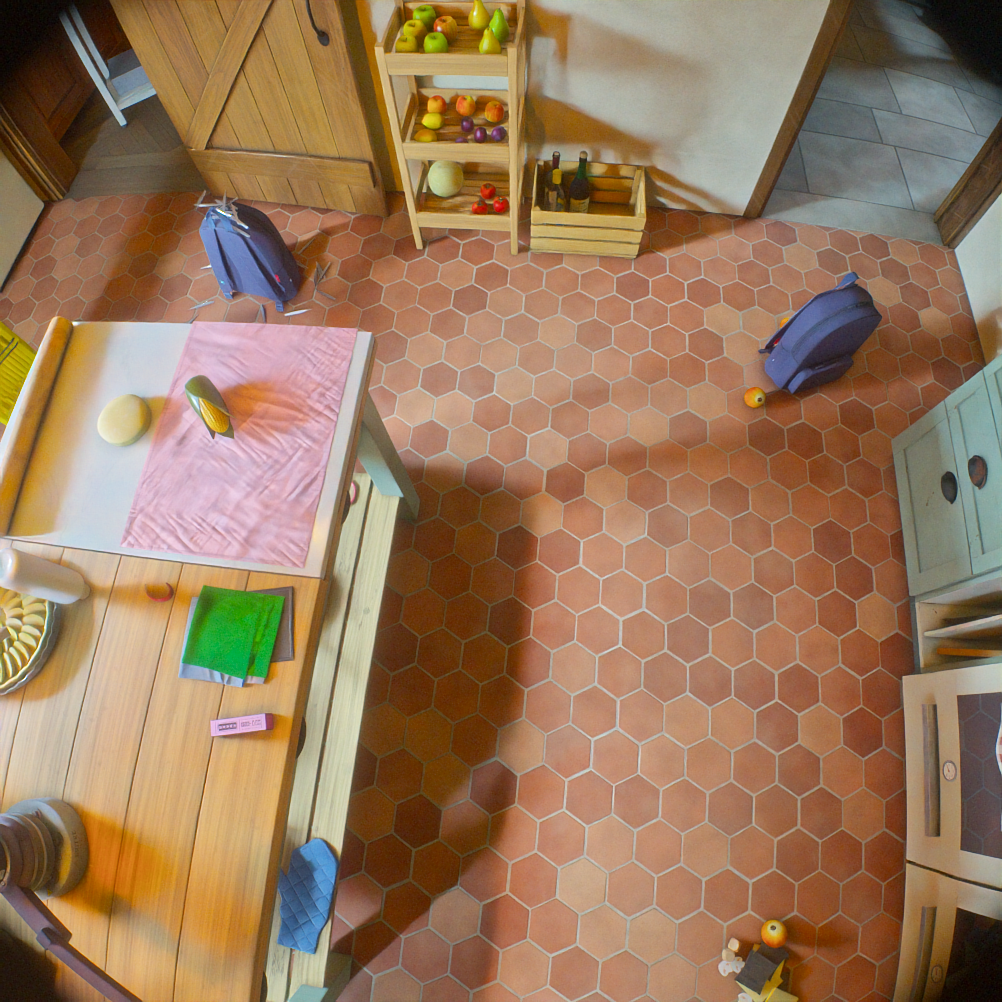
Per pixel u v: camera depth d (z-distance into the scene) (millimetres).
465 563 1928
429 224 2239
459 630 1855
